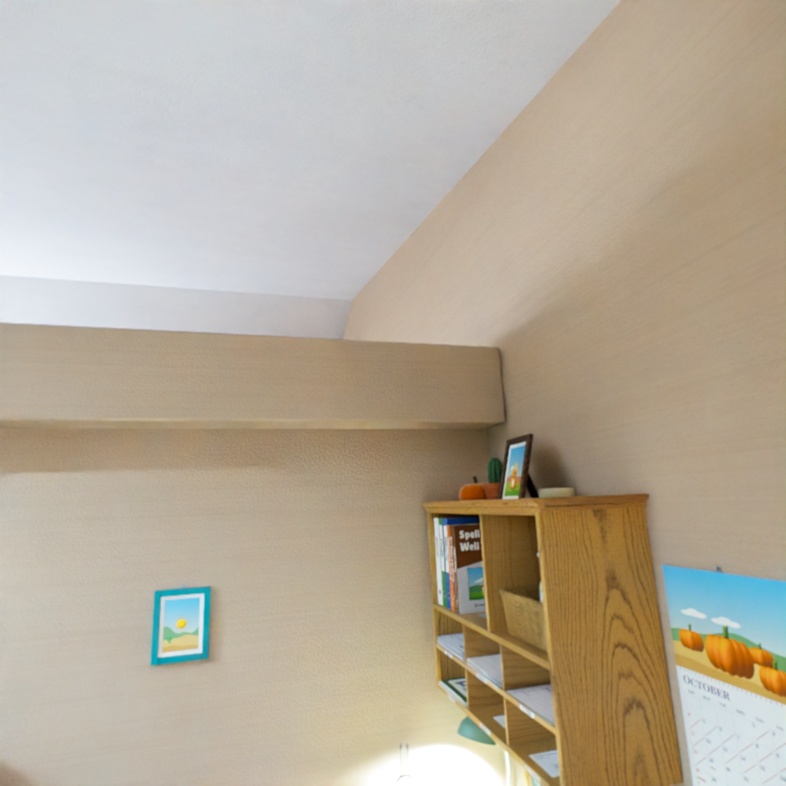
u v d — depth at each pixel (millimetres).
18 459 1607
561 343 1597
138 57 1600
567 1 1371
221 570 1698
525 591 1417
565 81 1604
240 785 1584
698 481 1101
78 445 1661
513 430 1876
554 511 1175
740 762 991
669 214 1193
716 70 1079
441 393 1873
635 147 1304
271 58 1600
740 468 1008
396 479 1927
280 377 1723
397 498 1913
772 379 950
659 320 1216
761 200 977
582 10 1401
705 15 1108
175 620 1625
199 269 3928
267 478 1800
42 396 1517
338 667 1733
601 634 1142
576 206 1537
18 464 1605
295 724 1661
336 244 3329
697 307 1113
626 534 1214
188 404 1624
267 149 2147
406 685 1780
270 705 1653
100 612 1580
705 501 1084
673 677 1155
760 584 960
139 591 1621
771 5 966
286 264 3779
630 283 1311
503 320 1967
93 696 1530
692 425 1119
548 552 1149
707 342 1087
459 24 1455
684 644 1123
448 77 1682
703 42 1111
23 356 1526
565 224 1589
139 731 1543
